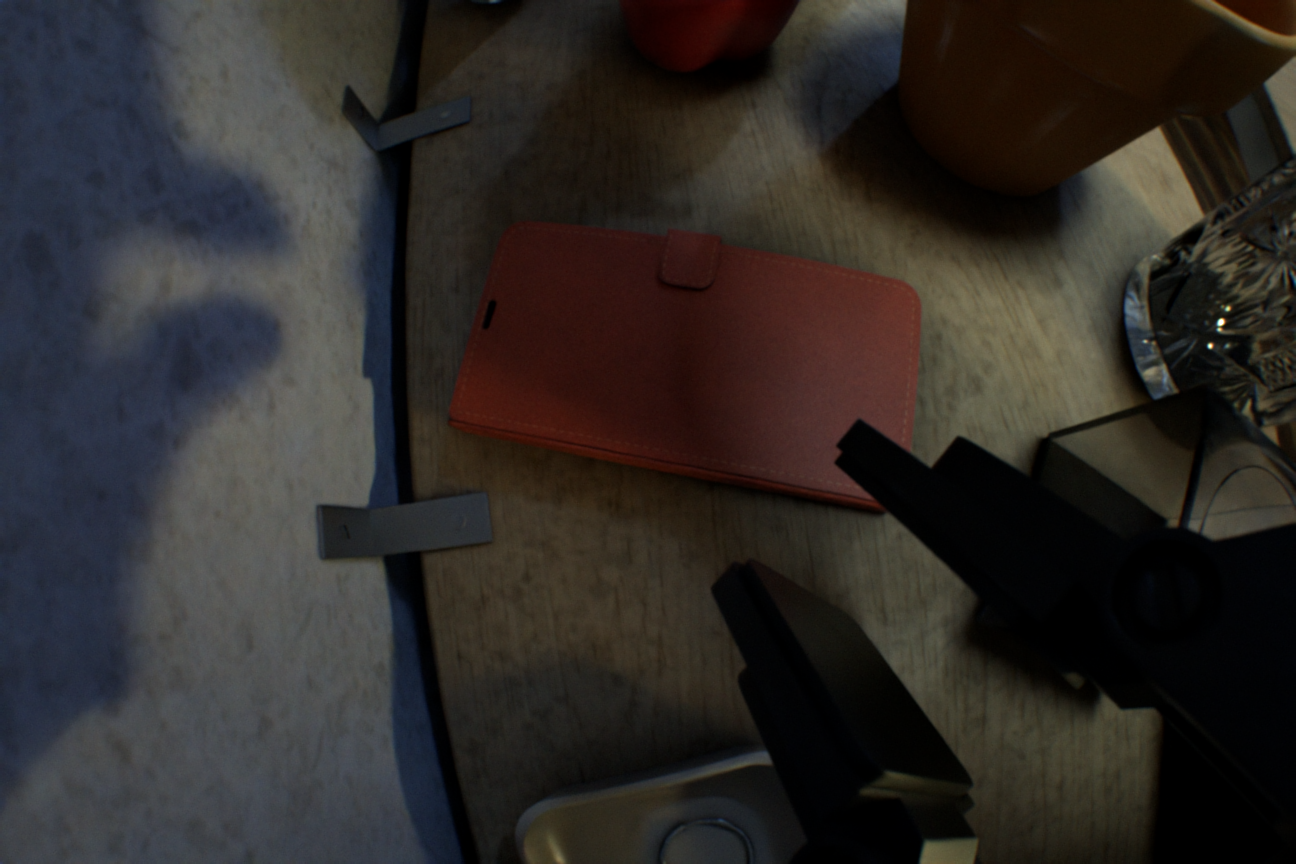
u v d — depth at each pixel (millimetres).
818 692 52
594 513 179
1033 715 154
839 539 171
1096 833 141
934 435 174
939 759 54
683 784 156
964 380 176
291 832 103
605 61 212
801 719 50
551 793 164
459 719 170
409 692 185
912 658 162
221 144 115
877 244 187
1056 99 117
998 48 115
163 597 88
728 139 199
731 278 172
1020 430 171
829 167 194
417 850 156
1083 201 184
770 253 173
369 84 207
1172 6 63
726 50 182
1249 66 65
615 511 178
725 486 177
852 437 67
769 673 57
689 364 168
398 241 237
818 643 63
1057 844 142
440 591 178
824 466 160
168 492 95
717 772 141
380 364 210
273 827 98
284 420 144
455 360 192
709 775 142
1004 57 116
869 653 74
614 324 173
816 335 167
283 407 144
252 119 128
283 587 131
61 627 61
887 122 196
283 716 117
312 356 162
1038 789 148
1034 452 169
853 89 200
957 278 182
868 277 169
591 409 169
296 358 153
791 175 194
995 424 172
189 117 100
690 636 170
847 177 192
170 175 97
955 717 157
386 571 190
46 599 59
